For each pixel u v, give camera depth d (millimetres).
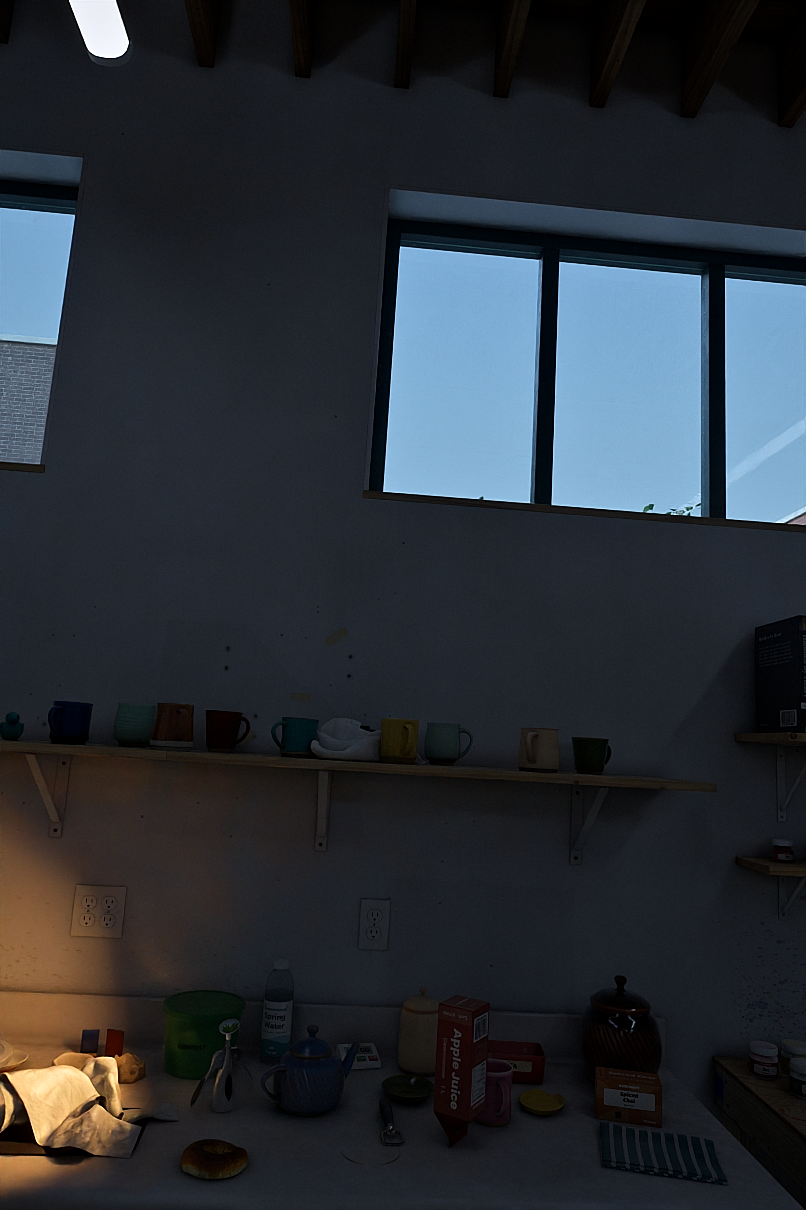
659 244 2437
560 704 2065
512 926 1969
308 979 1917
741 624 2132
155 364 2135
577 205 2297
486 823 2004
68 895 1910
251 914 1932
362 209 2248
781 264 2459
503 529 2128
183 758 1688
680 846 2028
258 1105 1587
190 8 2102
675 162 2341
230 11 2319
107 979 1887
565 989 1954
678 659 2105
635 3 2020
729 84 2396
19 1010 1844
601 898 1994
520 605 2099
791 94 2319
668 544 2153
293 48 2205
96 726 1976
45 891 1908
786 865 1902
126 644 2013
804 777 2078
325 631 2053
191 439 2109
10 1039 1831
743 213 2330
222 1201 1266
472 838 1996
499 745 2037
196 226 2206
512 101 2336
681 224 2340
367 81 2314
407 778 2008
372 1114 1578
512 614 2093
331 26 2334
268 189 2238
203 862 1943
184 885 1932
